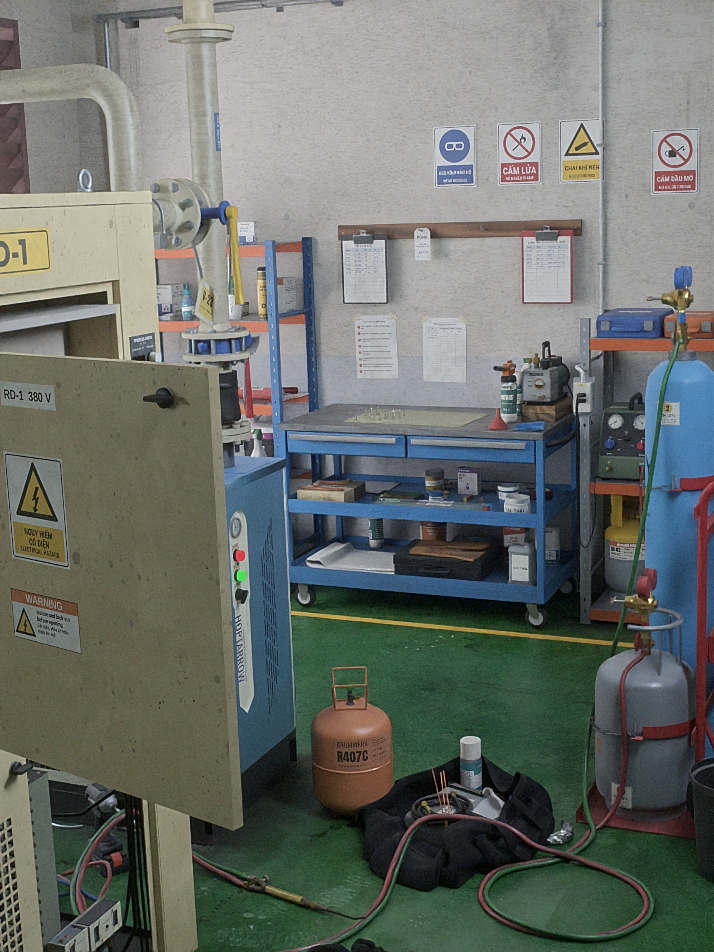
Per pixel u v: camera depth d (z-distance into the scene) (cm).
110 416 184.4
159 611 185.1
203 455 174.7
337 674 537.8
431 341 640.3
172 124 671.6
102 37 677.5
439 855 372.5
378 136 631.4
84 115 690.0
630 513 592.0
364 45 625.7
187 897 324.0
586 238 602.9
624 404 593.5
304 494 615.0
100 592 192.1
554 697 505.4
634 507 600.8
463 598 632.4
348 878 376.5
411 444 583.2
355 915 357.0
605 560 595.9
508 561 613.8
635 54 579.8
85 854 365.2
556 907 357.3
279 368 628.3
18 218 254.0
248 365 433.5
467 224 621.1
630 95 583.8
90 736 199.2
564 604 617.9
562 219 605.5
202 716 183.4
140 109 676.9
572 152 597.8
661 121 580.9
